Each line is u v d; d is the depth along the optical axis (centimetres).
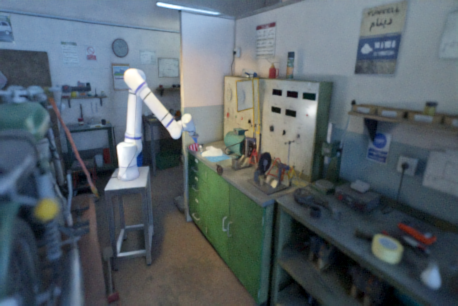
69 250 128.9
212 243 241.4
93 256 163.6
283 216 160.6
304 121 186.8
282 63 221.2
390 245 114.7
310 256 161.6
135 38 419.7
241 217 188.2
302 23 197.2
